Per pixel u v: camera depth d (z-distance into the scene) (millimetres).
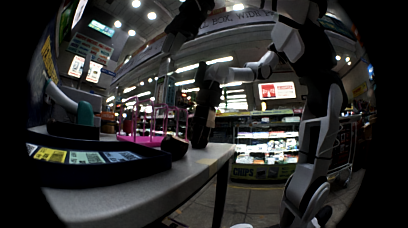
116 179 73
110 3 3059
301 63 277
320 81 284
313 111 256
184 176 126
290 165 1115
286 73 5670
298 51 258
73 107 142
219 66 342
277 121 1490
